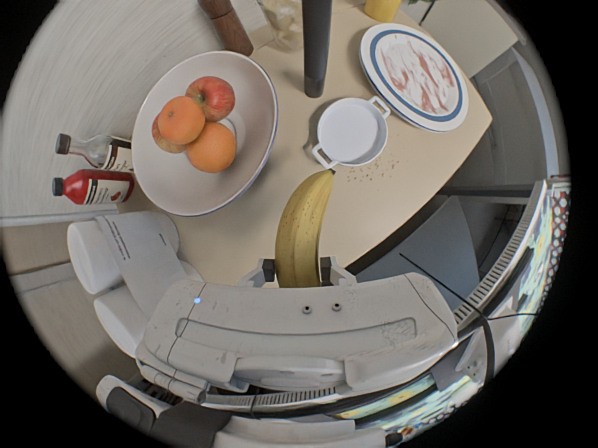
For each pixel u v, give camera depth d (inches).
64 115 5.93
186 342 2.60
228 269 11.75
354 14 11.04
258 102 9.89
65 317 12.63
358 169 10.81
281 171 11.46
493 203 31.48
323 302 3.76
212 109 8.64
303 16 5.11
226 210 11.88
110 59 6.35
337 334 2.88
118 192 11.51
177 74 9.34
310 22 5.29
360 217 10.69
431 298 2.79
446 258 26.59
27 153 3.77
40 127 4.24
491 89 16.59
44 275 12.55
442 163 9.89
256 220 11.58
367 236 10.58
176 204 9.18
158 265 8.74
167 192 9.80
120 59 6.99
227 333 3.08
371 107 10.16
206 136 8.53
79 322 16.03
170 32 8.04
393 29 9.44
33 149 4.30
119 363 17.39
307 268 5.74
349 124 10.78
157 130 8.52
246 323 3.32
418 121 9.13
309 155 11.26
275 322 3.33
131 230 8.21
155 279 7.92
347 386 1.98
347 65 11.07
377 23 10.74
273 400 8.72
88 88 6.48
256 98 9.90
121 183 11.57
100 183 9.36
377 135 10.51
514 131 12.94
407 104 9.37
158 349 2.22
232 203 11.84
